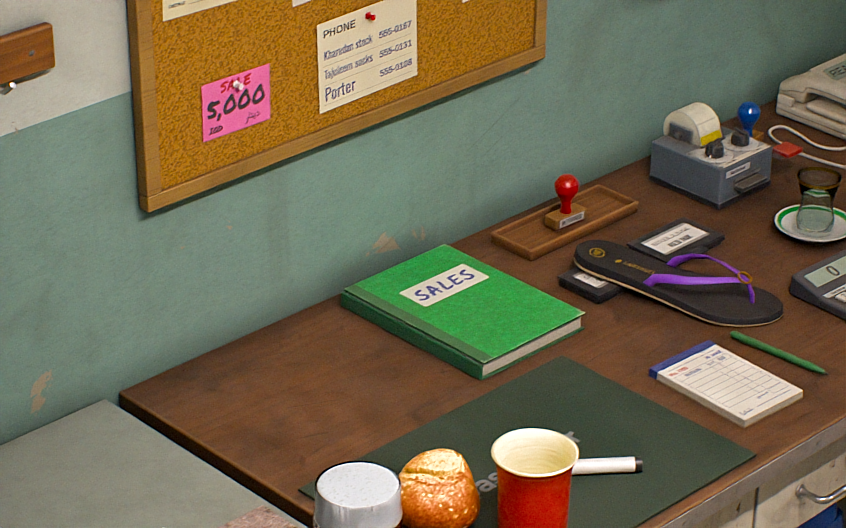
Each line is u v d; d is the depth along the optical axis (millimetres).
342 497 2234
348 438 2612
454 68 2892
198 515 2477
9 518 2471
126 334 2681
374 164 2876
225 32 2599
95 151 2548
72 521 2466
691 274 2908
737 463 2562
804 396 2695
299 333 2820
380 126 2859
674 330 2829
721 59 3313
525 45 2973
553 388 2701
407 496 2429
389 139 2879
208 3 2565
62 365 2628
